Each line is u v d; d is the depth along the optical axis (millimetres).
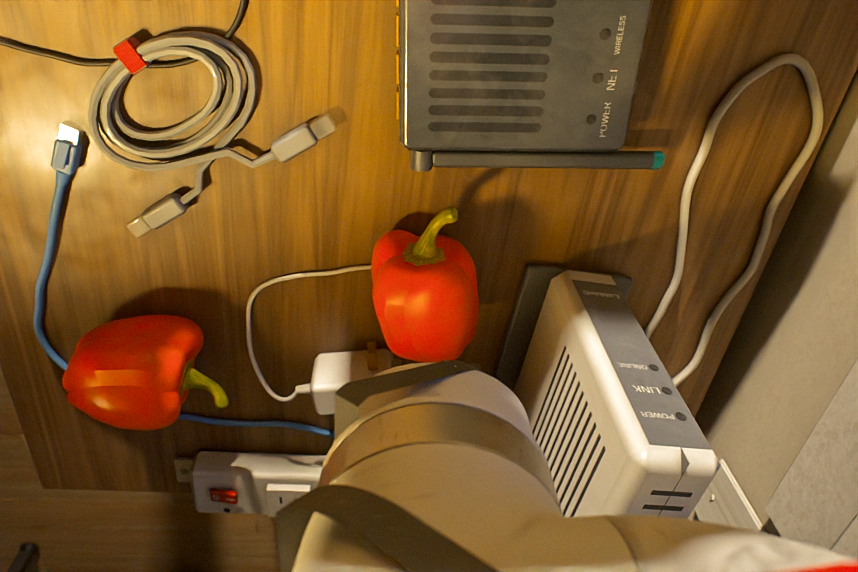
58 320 440
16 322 438
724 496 516
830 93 387
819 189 436
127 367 387
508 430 176
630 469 290
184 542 1764
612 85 341
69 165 368
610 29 325
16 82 350
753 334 500
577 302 394
